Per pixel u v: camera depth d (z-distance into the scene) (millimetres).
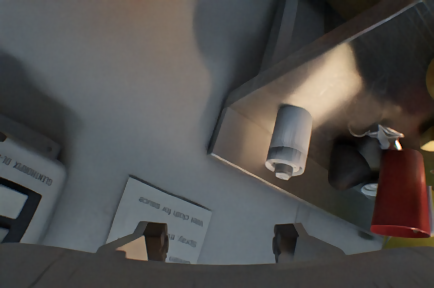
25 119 344
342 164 471
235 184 517
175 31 522
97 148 399
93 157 392
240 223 504
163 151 457
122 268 81
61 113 377
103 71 428
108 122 417
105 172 398
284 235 124
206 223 462
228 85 561
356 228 687
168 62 499
